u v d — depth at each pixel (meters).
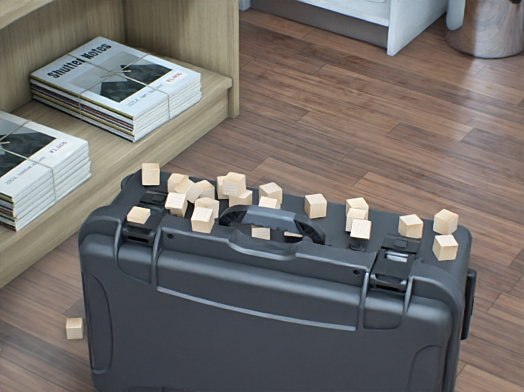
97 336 1.810
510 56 2.858
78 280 2.159
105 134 2.371
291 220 1.663
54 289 2.138
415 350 1.638
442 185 2.416
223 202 1.801
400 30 2.841
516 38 2.832
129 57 2.497
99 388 1.867
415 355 1.645
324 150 2.517
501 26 2.798
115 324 1.779
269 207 1.683
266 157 2.493
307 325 1.670
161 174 1.863
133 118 2.311
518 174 2.451
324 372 1.710
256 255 1.667
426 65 2.820
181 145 2.494
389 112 2.645
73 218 2.253
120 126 2.343
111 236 1.726
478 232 2.289
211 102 2.541
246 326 1.705
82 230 1.736
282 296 1.659
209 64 2.578
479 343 2.035
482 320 2.083
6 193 2.071
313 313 1.660
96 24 2.580
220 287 1.683
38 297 2.120
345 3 2.882
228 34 2.507
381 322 1.633
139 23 2.634
